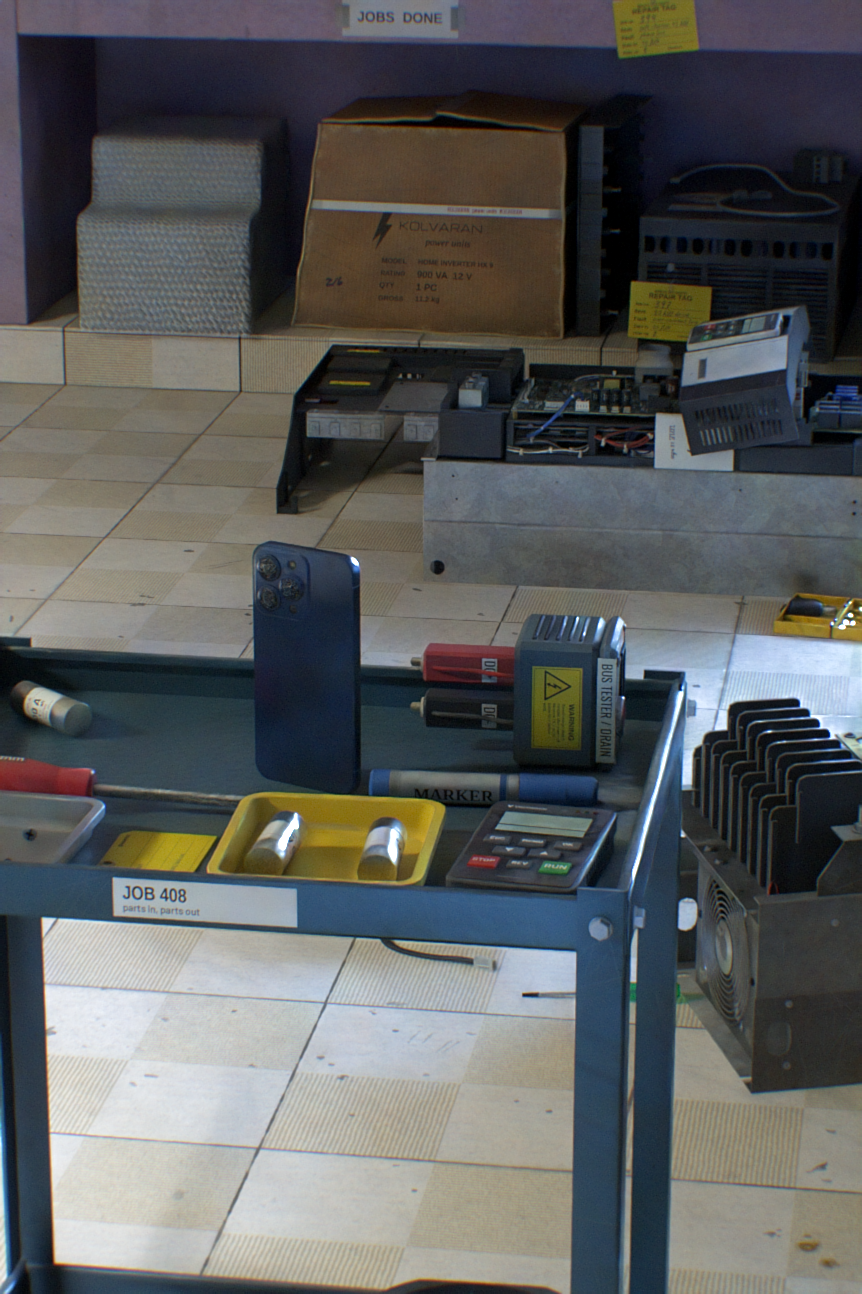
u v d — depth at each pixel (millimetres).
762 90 5617
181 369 5404
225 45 5740
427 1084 2855
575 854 1738
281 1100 2823
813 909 2791
